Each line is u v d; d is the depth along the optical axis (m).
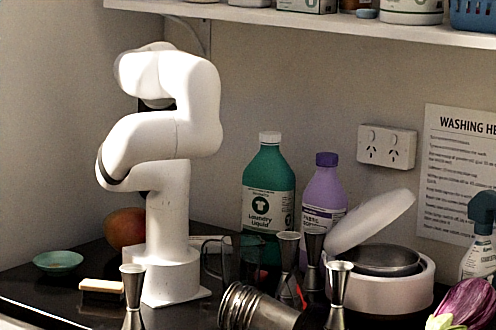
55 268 1.971
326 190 1.991
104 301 1.887
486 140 1.913
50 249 2.156
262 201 2.065
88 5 2.123
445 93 1.948
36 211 2.105
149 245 1.891
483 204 1.819
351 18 1.860
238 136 2.265
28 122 2.045
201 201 2.366
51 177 2.122
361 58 2.042
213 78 1.657
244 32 2.201
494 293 1.745
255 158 2.072
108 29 2.183
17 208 2.061
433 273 1.842
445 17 1.918
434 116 1.968
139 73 1.744
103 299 1.890
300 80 2.139
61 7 2.063
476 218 1.838
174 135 1.643
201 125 1.655
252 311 1.688
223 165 2.306
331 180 1.992
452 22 1.720
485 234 1.832
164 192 1.855
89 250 2.160
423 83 1.971
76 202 2.195
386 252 1.946
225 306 1.702
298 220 2.211
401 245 2.069
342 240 1.800
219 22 2.236
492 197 1.799
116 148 1.662
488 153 1.916
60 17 2.066
